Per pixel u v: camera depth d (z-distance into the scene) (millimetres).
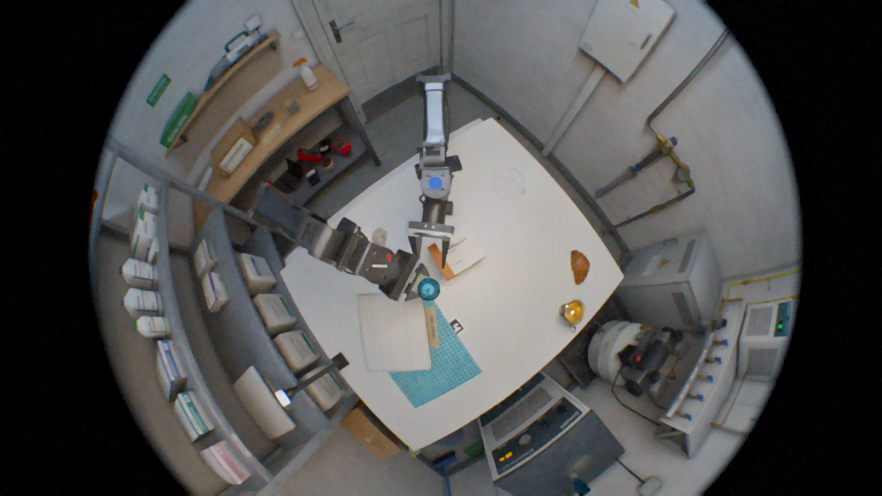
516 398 1039
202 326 576
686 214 832
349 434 984
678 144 655
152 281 227
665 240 1040
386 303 724
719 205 542
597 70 784
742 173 291
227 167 785
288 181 1477
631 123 875
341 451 805
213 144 809
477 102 1896
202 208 811
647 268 1104
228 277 640
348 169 1755
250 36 421
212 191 830
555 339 750
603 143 1176
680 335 584
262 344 596
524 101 1512
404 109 1877
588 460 514
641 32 350
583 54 791
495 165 879
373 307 721
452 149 892
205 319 598
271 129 891
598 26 512
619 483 347
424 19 1146
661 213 1041
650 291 995
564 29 733
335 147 1460
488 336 756
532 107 1495
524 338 753
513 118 1771
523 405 941
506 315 770
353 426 948
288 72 894
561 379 1433
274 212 354
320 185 1494
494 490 823
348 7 729
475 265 804
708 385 244
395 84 1658
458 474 1163
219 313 609
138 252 191
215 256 646
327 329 756
